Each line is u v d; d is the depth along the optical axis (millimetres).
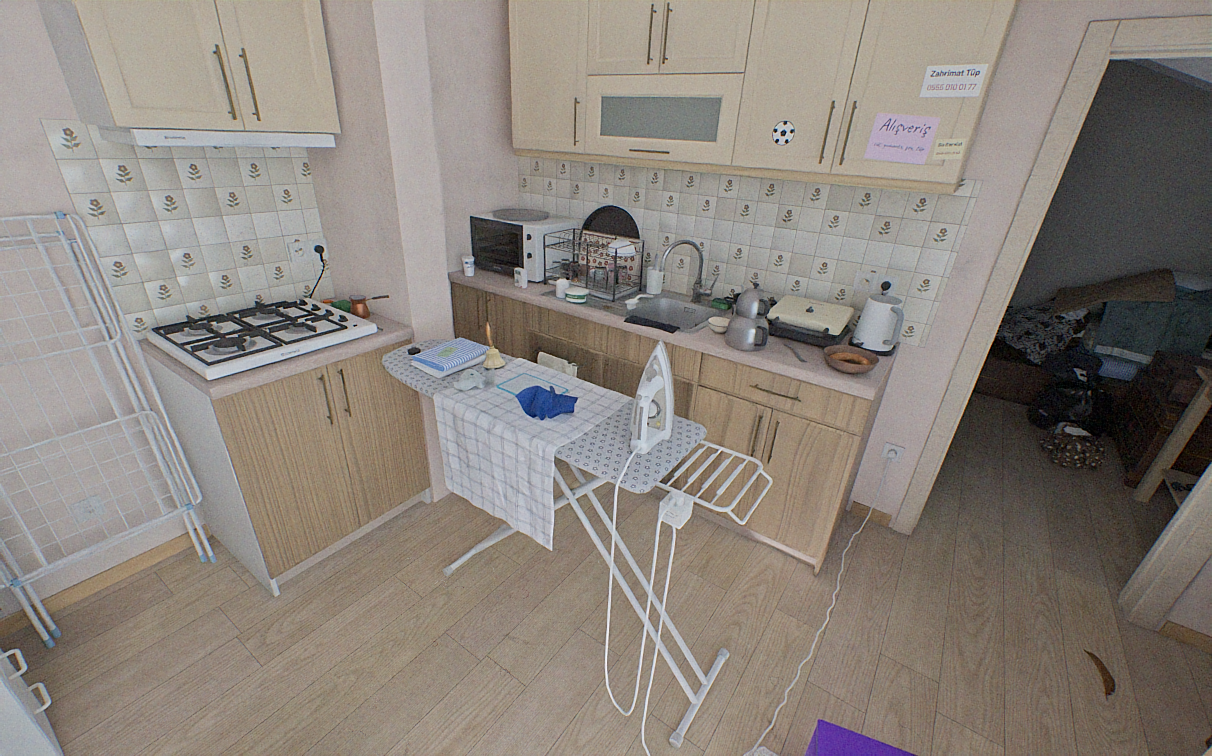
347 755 1506
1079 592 2202
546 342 2645
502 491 1606
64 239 1595
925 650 1912
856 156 1810
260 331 1790
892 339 1982
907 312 2157
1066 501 2778
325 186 2136
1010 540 2477
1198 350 3227
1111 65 3468
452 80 2573
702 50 1979
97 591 1971
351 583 2064
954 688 1783
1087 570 2322
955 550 2397
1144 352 3356
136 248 1775
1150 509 2749
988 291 1966
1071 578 2273
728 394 2137
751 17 1847
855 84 1738
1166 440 2703
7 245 1539
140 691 1643
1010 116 1776
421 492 2512
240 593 1996
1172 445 2658
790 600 2091
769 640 1919
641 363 2340
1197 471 2731
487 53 2692
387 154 1839
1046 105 1717
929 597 2139
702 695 1688
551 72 2388
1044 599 2158
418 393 2246
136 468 1967
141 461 1832
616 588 2104
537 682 1731
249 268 2076
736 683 1762
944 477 2927
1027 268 4080
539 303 2550
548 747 1551
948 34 1563
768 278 2445
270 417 1750
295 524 1945
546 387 1728
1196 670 1890
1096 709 1739
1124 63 3432
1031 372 3670
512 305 2694
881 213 2089
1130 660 1915
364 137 1881
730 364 2079
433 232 2066
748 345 2019
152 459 2001
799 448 2030
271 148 2016
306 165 2136
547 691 1705
